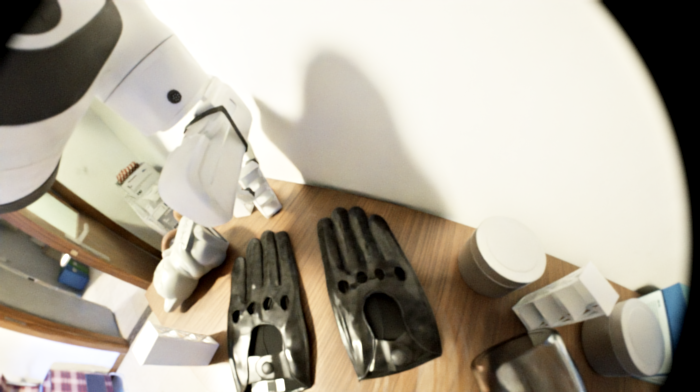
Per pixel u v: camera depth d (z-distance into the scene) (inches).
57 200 23.35
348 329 6.95
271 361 6.82
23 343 19.28
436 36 3.65
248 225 12.38
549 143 3.93
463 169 6.91
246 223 12.55
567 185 4.34
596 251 4.80
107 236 30.77
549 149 4.06
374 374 6.24
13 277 24.82
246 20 5.26
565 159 3.85
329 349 7.20
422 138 6.88
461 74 4.18
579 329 4.39
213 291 10.12
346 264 8.73
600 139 2.59
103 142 30.30
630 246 3.32
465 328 6.25
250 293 9.04
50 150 2.00
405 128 6.93
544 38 2.03
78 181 28.17
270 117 9.95
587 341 3.81
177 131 16.58
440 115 5.70
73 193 27.68
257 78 7.86
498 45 2.92
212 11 5.08
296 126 9.74
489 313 6.23
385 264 8.16
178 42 3.52
